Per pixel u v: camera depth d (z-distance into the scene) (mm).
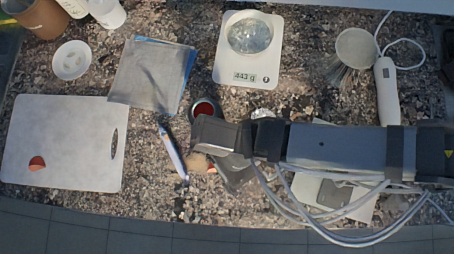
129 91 810
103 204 699
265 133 460
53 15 809
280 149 434
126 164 741
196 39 885
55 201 690
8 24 871
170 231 1451
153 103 803
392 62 830
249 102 822
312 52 887
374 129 406
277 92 837
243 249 1438
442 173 355
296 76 857
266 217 713
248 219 709
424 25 943
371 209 718
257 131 479
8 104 776
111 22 851
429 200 736
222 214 710
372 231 1495
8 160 708
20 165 706
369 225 713
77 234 1405
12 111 770
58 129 751
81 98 788
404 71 878
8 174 694
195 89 828
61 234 1397
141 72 835
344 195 720
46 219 1418
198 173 745
